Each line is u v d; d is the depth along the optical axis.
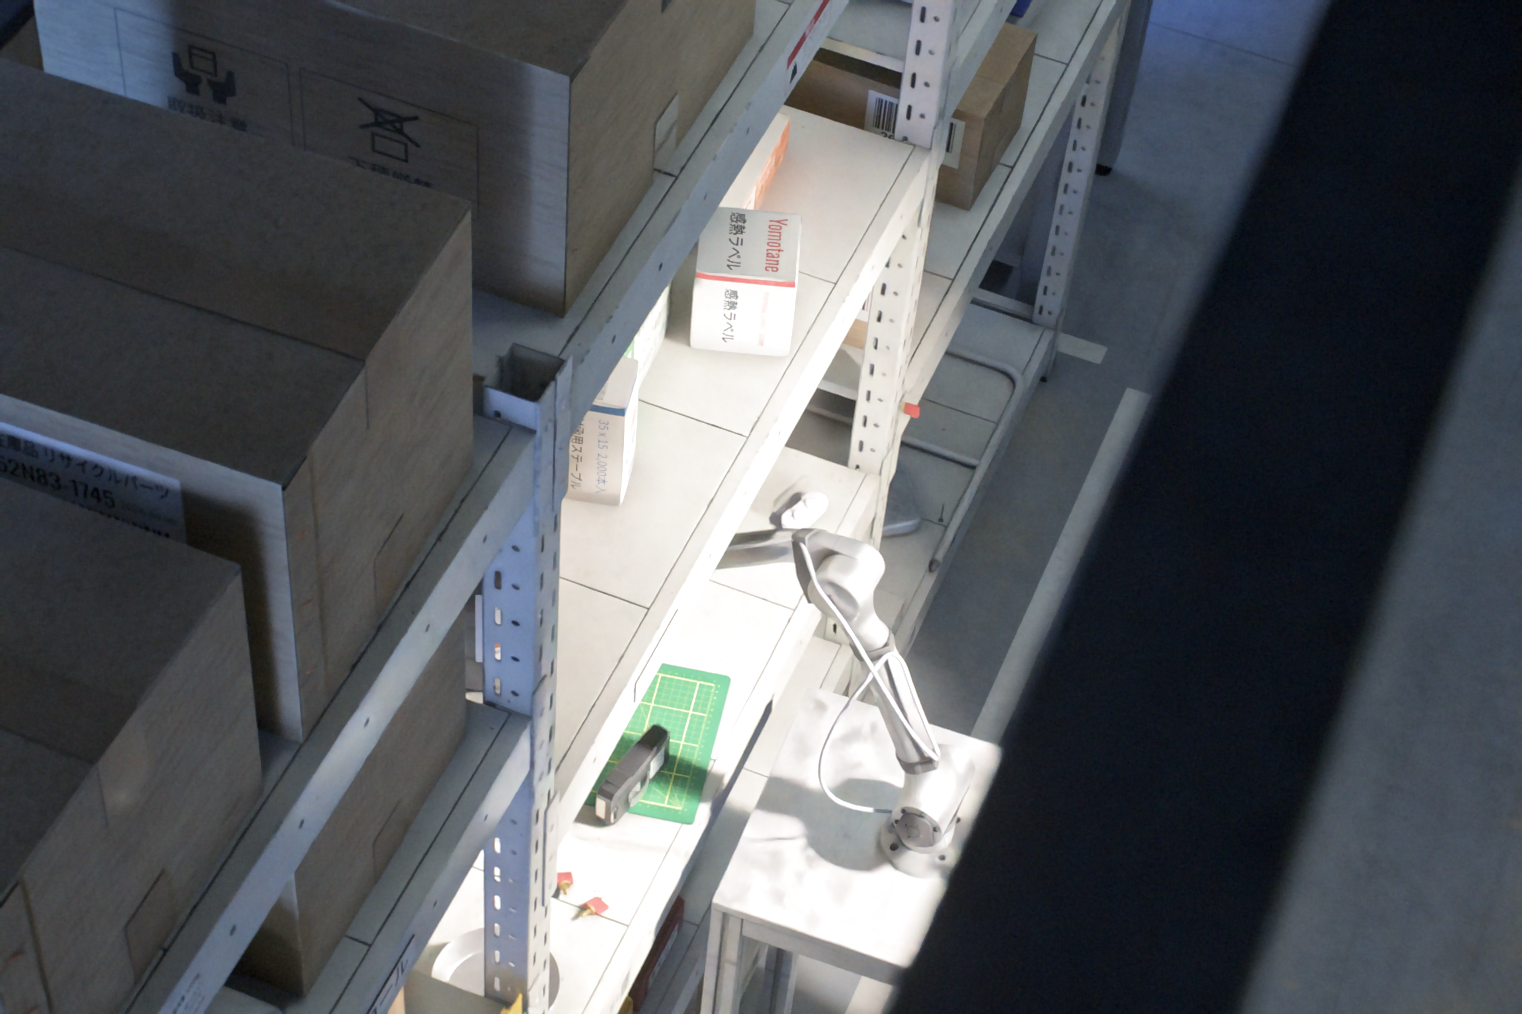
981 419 4.988
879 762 3.503
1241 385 0.392
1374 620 0.365
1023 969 0.325
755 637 3.661
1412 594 4.978
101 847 1.741
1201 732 0.350
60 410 1.839
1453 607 4.965
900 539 4.782
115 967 1.831
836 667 4.124
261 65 2.255
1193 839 0.339
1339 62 0.442
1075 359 5.308
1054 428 5.182
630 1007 3.639
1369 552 0.373
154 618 1.768
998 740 0.348
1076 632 0.359
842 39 3.442
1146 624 0.361
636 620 2.892
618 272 2.371
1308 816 0.343
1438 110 0.436
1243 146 5.765
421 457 2.083
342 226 1.979
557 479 2.331
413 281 1.948
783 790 3.462
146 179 1.994
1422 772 4.712
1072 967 0.325
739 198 3.249
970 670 4.782
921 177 3.424
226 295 1.921
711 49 2.485
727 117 2.517
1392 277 0.409
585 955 3.316
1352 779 4.690
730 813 3.934
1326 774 0.348
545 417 2.238
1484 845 4.620
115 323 1.897
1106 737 0.348
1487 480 5.181
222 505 1.847
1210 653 0.359
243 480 1.820
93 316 1.899
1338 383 0.394
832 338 3.236
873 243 3.303
